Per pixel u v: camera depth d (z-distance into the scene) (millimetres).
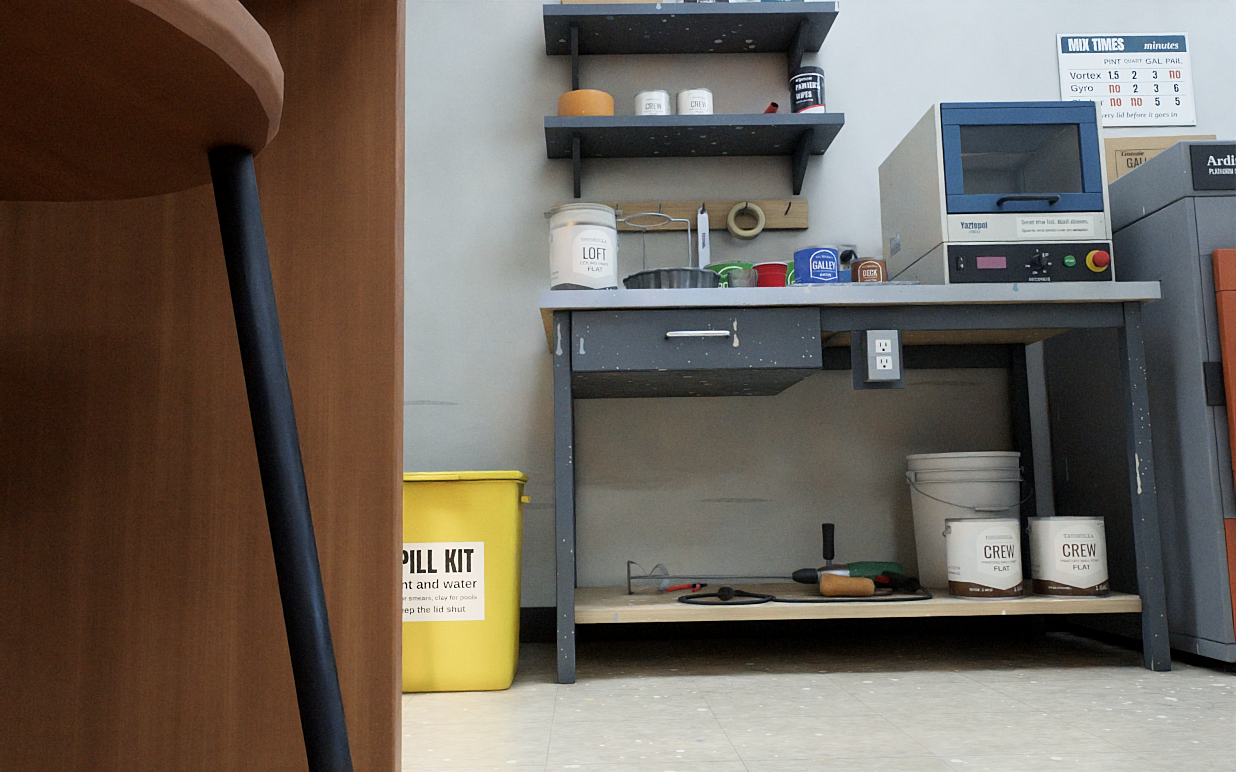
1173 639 2377
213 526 732
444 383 2999
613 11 2873
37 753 711
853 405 3008
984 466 2621
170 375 746
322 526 734
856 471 2984
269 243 759
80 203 761
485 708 1979
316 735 492
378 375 748
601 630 2914
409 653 2158
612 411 2996
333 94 774
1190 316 2289
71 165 524
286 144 768
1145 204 2464
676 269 2530
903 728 1742
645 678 2281
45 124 468
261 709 717
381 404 745
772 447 2989
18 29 375
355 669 721
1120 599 2297
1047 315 2350
